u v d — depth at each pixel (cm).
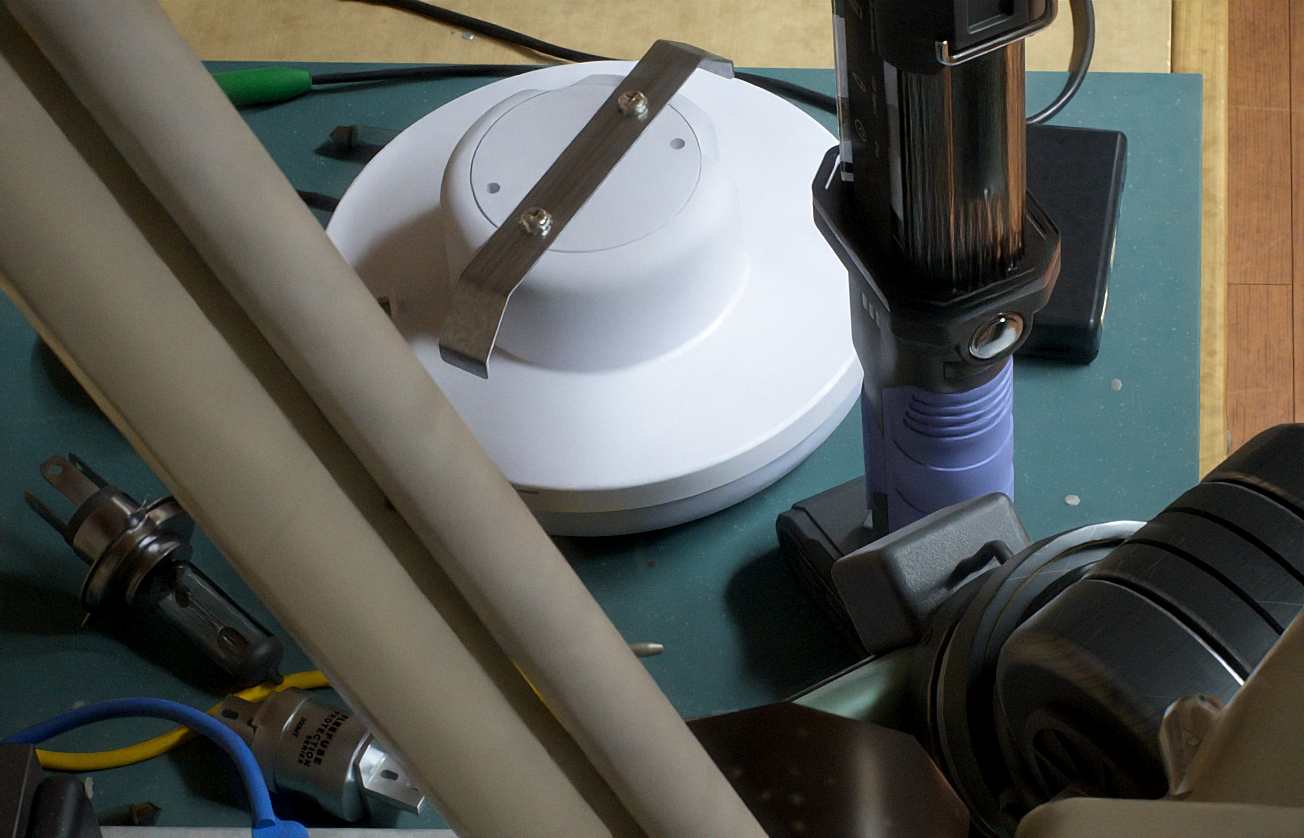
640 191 108.1
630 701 21.3
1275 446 67.4
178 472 19.5
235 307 19.3
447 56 123.9
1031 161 116.0
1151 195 117.2
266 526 20.0
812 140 114.5
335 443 20.0
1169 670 64.3
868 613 80.1
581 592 21.0
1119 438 111.2
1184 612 65.0
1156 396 112.1
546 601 20.7
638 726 21.5
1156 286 114.8
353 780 103.1
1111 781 66.0
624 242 107.0
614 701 21.3
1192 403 111.8
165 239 18.9
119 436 114.3
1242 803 27.6
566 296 106.9
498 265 106.7
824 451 111.8
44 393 115.7
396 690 21.0
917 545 78.2
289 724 103.6
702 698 106.4
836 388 108.6
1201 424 111.6
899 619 78.5
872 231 92.4
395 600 20.7
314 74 123.6
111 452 114.0
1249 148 241.7
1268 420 227.5
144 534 106.9
